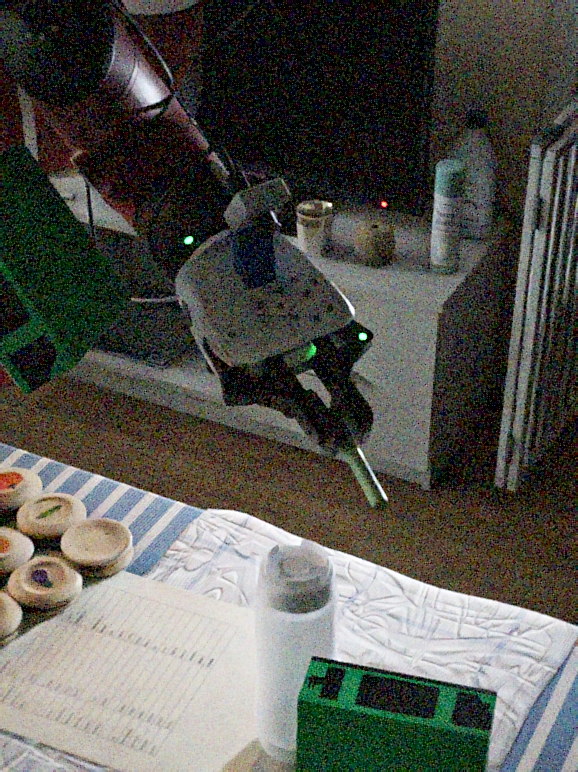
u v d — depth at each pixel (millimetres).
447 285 2653
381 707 1001
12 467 1432
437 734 990
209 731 1162
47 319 917
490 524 2794
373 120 2685
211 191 1027
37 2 966
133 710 1180
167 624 1265
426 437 2787
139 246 3355
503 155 2837
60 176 3027
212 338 976
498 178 2868
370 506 2837
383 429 2827
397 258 2739
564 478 2919
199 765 1132
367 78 2646
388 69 2616
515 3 2666
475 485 2897
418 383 2729
